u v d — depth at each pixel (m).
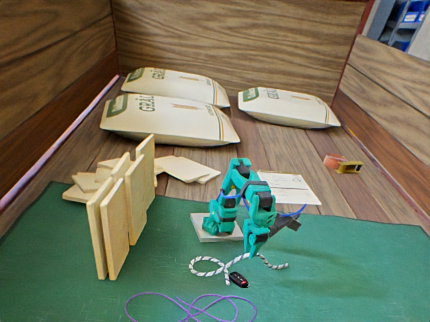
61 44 1.370
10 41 1.047
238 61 2.236
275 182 1.422
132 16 2.091
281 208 1.263
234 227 1.066
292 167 1.573
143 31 2.131
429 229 1.308
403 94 1.600
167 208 1.137
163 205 1.147
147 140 0.985
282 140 1.834
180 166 1.348
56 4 1.358
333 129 2.132
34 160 1.169
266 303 0.865
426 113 1.428
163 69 2.063
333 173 1.591
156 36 2.145
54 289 0.791
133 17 2.094
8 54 1.030
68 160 1.284
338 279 0.986
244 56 2.220
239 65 2.251
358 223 1.258
